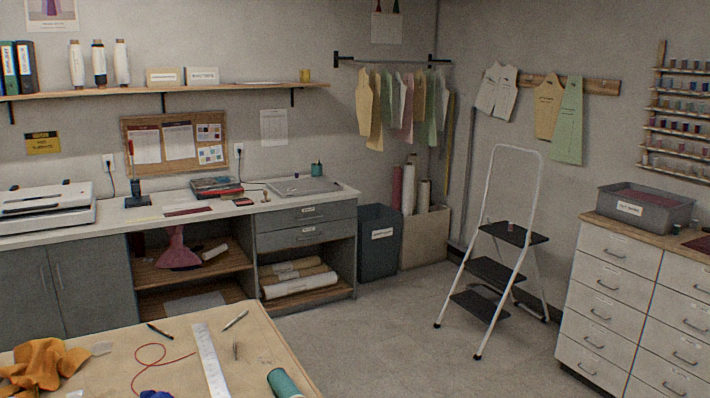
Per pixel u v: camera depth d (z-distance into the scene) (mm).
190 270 2743
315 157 3534
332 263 3589
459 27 3515
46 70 2480
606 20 2431
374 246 3522
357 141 3682
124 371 1180
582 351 2337
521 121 3105
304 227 2928
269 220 2791
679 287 1839
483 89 3331
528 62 2975
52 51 2469
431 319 3085
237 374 1195
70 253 2260
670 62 2098
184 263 2764
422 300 3337
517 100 3109
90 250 2309
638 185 2309
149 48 2737
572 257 2871
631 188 2347
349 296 3362
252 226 2767
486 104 3327
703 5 1960
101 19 2554
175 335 1358
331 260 3598
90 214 2347
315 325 2996
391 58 3624
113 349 1272
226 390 1129
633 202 2064
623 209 2115
